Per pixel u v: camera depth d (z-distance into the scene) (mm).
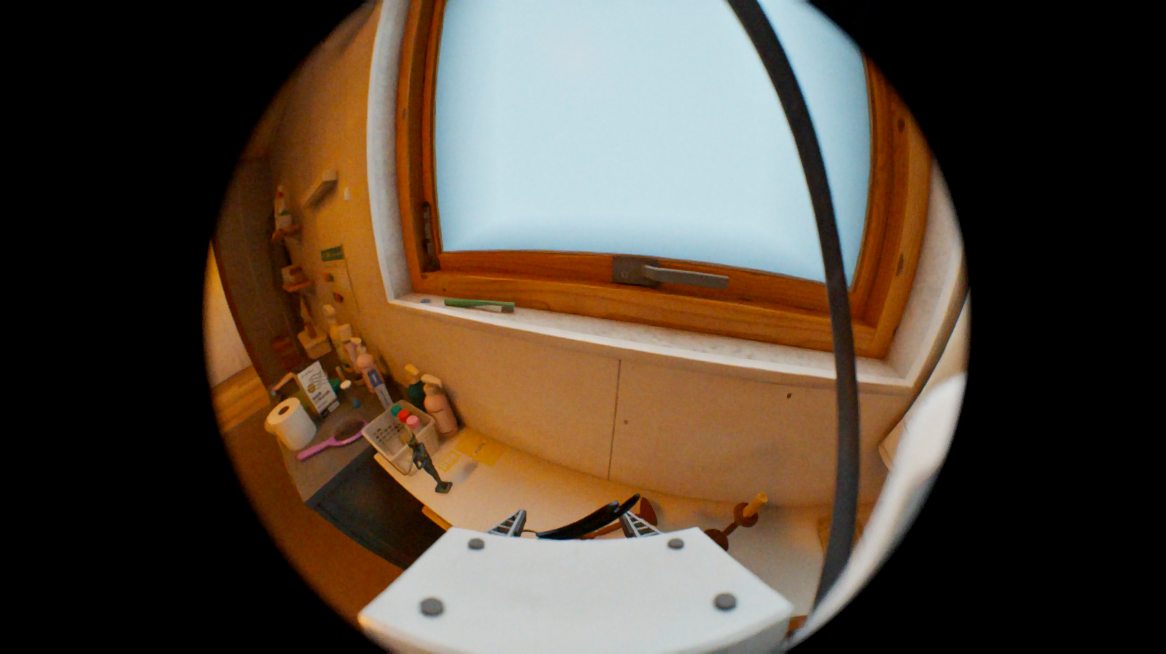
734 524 250
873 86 115
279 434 286
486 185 433
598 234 401
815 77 165
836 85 154
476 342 407
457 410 546
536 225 433
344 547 532
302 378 386
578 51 272
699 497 379
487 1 243
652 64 253
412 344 509
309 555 394
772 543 259
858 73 122
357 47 230
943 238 105
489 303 415
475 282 459
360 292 547
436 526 596
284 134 550
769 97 215
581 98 311
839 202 233
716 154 286
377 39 217
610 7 216
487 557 51
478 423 529
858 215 225
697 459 341
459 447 493
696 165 304
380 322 549
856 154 189
